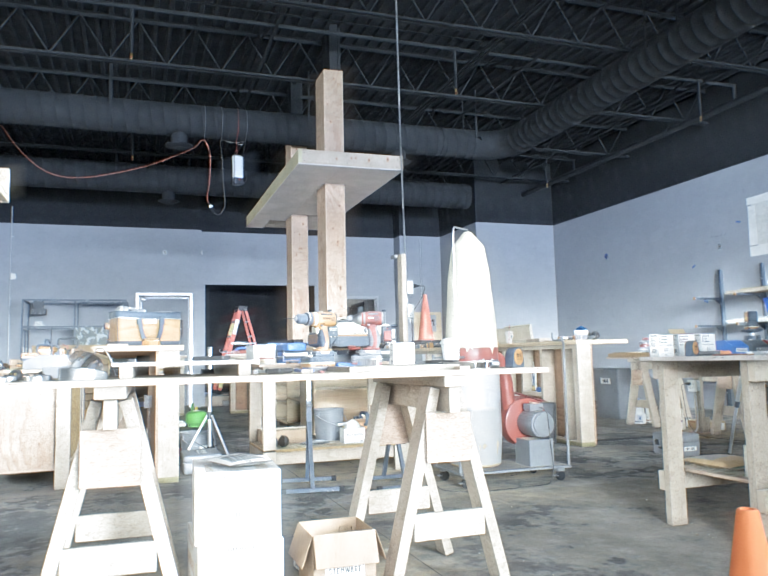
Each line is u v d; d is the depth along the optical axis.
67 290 12.669
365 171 7.328
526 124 9.320
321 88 7.996
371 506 2.869
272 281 14.067
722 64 8.047
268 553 2.377
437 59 8.858
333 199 7.805
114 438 2.131
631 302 11.701
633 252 11.668
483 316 4.624
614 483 4.509
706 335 3.555
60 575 2.061
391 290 14.864
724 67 8.134
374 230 14.877
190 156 11.158
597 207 12.593
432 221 14.947
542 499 4.061
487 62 9.068
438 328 14.720
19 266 12.457
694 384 7.125
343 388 7.073
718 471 3.305
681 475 3.422
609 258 12.258
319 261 7.995
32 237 12.573
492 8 7.166
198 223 13.537
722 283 9.870
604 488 4.350
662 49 6.931
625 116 9.742
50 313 12.541
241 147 11.463
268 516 2.373
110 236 12.998
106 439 2.124
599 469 5.068
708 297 9.773
